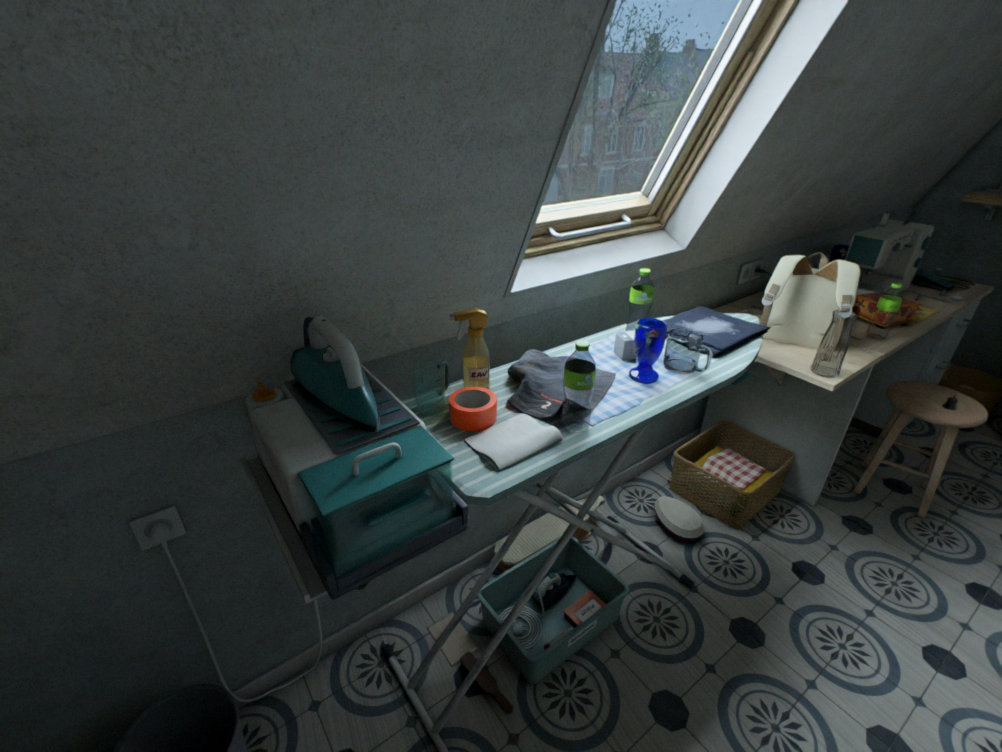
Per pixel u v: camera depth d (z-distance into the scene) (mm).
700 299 2082
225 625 1329
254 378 1092
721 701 1484
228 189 763
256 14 625
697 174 1664
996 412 2845
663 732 1411
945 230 3019
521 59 870
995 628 1703
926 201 3050
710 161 1617
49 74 567
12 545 971
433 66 794
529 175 1089
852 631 1683
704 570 1885
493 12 783
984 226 2883
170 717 1236
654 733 1409
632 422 1133
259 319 979
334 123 775
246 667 1427
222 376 1037
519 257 1282
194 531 1174
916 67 1722
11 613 1017
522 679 1531
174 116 657
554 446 1052
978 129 2642
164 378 961
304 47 679
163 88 630
